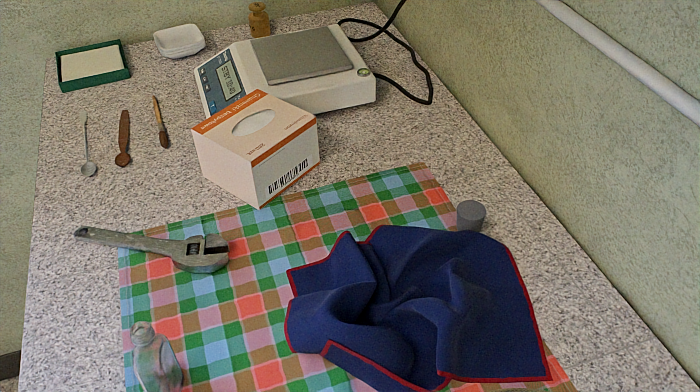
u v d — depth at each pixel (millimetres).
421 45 1051
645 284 628
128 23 1085
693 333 577
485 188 787
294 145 764
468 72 902
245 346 616
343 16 1161
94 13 1054
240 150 724
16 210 1266
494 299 651
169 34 1077
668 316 605
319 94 871
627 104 589
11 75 1077
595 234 691
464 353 595
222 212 764
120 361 608
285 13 1173
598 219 679
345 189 790
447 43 948
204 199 784
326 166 828
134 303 660
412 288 645
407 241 702
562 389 573
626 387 574
